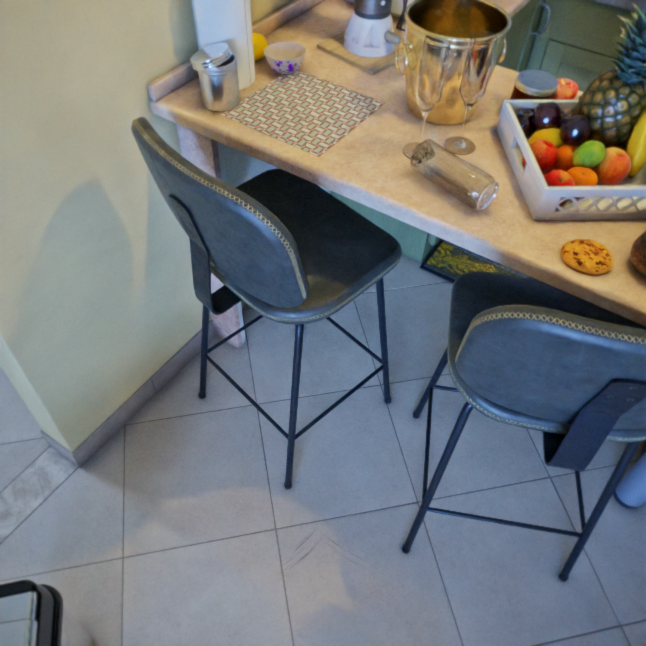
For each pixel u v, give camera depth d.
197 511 1.651
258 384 1.927
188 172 0.984
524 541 1.621
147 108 1.341
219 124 1.278
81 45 1.130
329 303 1.232
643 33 1.029
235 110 1.314
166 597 1.505
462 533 1.630
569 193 1.056
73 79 1.148
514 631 1.475
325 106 1.334
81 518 1.630
